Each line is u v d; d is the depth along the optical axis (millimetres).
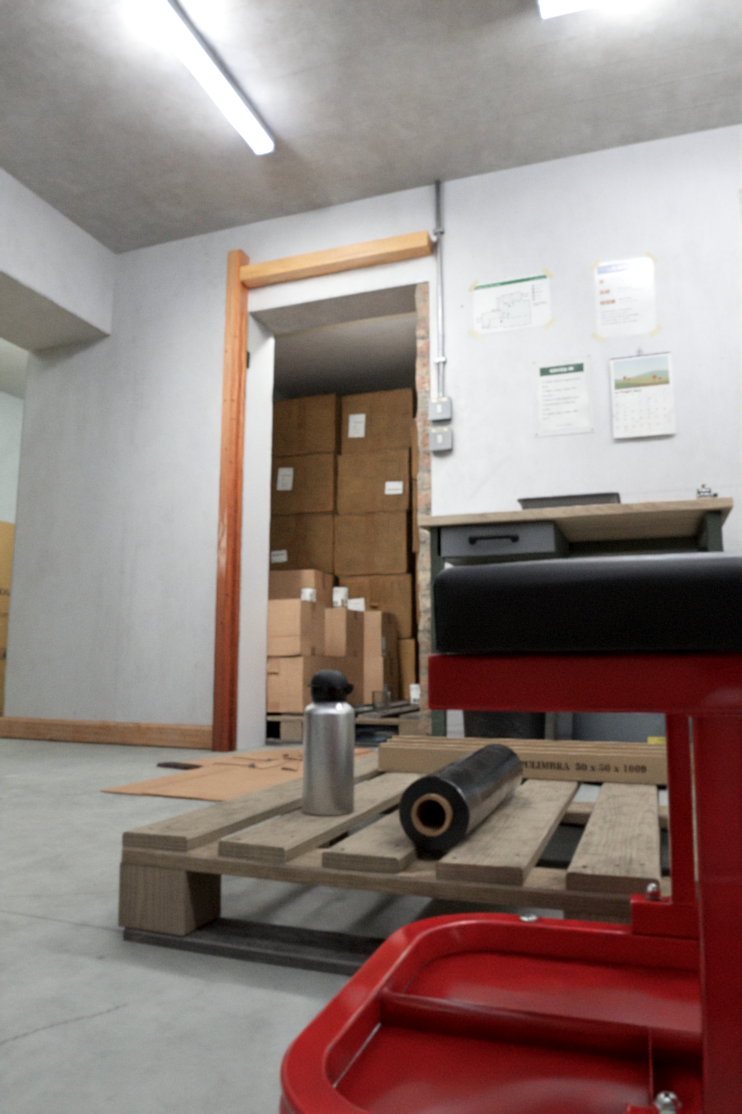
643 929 666
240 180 3091
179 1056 662
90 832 1561
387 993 557
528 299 2915
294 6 2239
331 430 4790
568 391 2813
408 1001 551
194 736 3136
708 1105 326
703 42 2353
